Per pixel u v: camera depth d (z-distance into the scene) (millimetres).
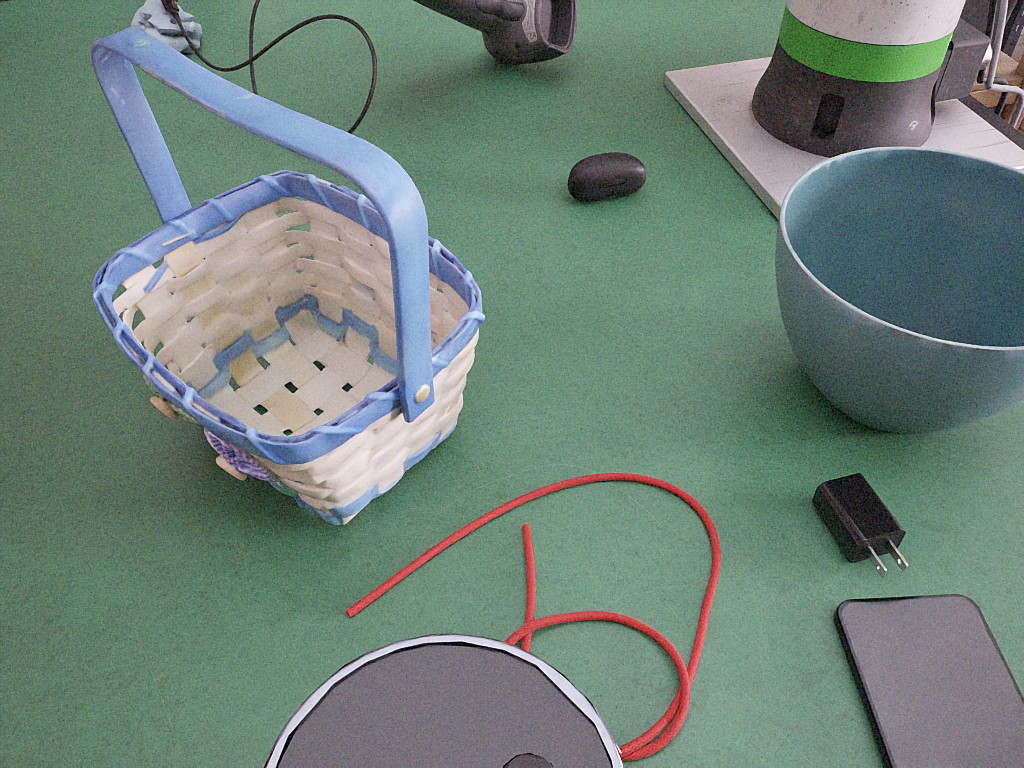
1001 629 456
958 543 493
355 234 530
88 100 843
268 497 515
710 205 721
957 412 477
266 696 432
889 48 683
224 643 451
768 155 747
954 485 521
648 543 493
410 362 408
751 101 812
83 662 444
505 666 240
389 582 471
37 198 729
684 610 464
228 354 560
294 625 458
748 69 855
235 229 529
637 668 442
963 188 558
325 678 438
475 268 664
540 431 551
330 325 586
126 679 438
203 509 510
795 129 748
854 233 584
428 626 458
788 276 491
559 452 539
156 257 497
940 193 566
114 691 433
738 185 742
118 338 444
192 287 524
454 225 702
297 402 562
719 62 897
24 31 947
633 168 708
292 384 580
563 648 449
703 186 741
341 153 343
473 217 710
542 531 499
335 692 235
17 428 553
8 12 981
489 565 483
